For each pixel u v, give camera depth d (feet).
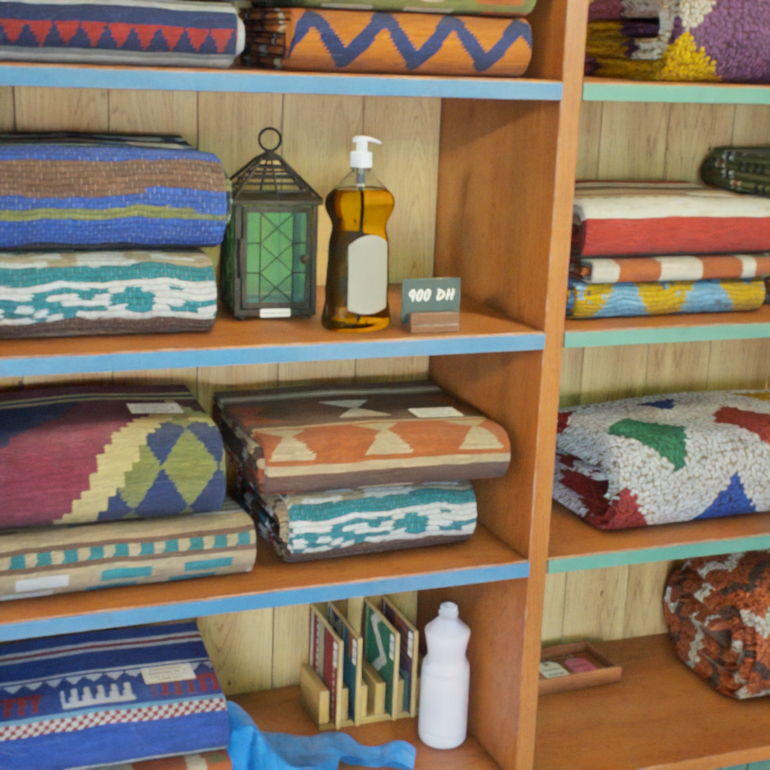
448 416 7.266
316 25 6.164
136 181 6.057
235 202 6.598
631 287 7.185
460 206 7.707
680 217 7.099
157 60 6.040
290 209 6.702
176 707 6.824
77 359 5.974
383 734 7.911
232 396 7.474
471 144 7.524
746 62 7.149
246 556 6.697
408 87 6.231
